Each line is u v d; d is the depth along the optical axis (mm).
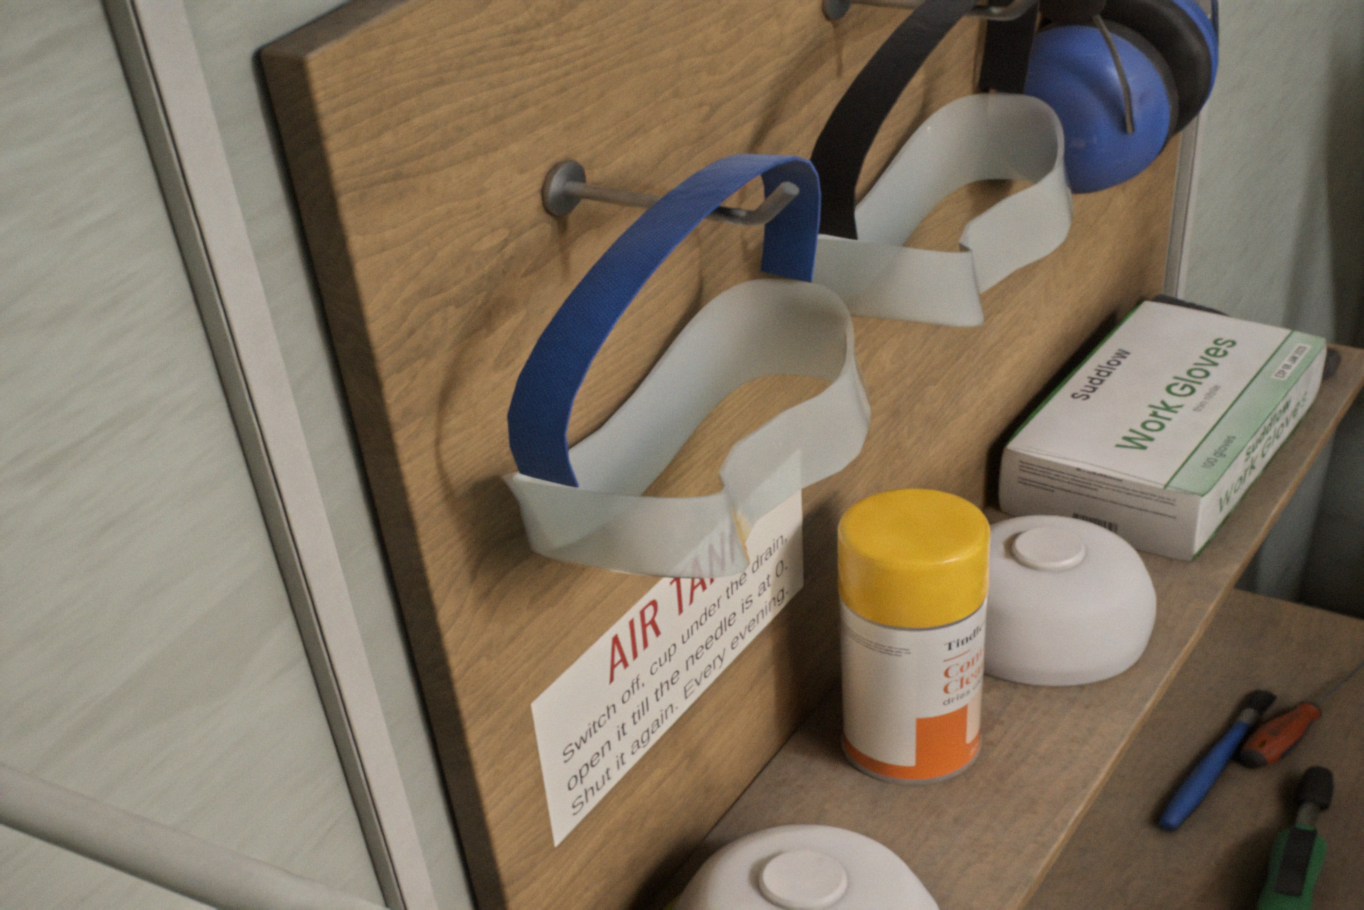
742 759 966
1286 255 1746
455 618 685
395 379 606
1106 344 1204
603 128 660
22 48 463
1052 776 977
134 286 522
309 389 602
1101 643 1021
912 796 970
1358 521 2381
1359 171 1906
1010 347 1107
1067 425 1134
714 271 765
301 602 627
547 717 769
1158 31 942
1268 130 1535
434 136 581
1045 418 1141
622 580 787
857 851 874
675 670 859
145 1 477
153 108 497
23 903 567
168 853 450
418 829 751
